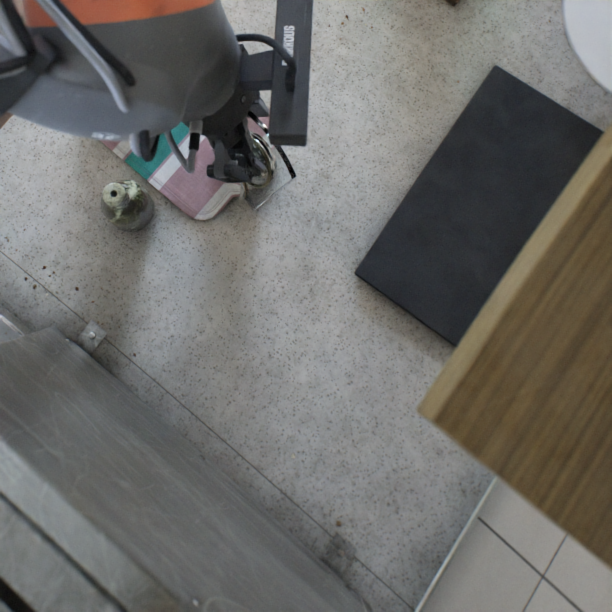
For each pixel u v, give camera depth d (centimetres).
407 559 76.4
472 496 77.7
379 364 80.6
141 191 75.5
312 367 80.6
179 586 42.9
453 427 36.5
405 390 80.0
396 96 87.9
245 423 79.3
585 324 37.6
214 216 84.5
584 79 88.2
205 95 54.3
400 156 86.1
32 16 46.2
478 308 80.9
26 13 46.9
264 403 79.7
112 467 52.3
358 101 87.7
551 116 86.0
